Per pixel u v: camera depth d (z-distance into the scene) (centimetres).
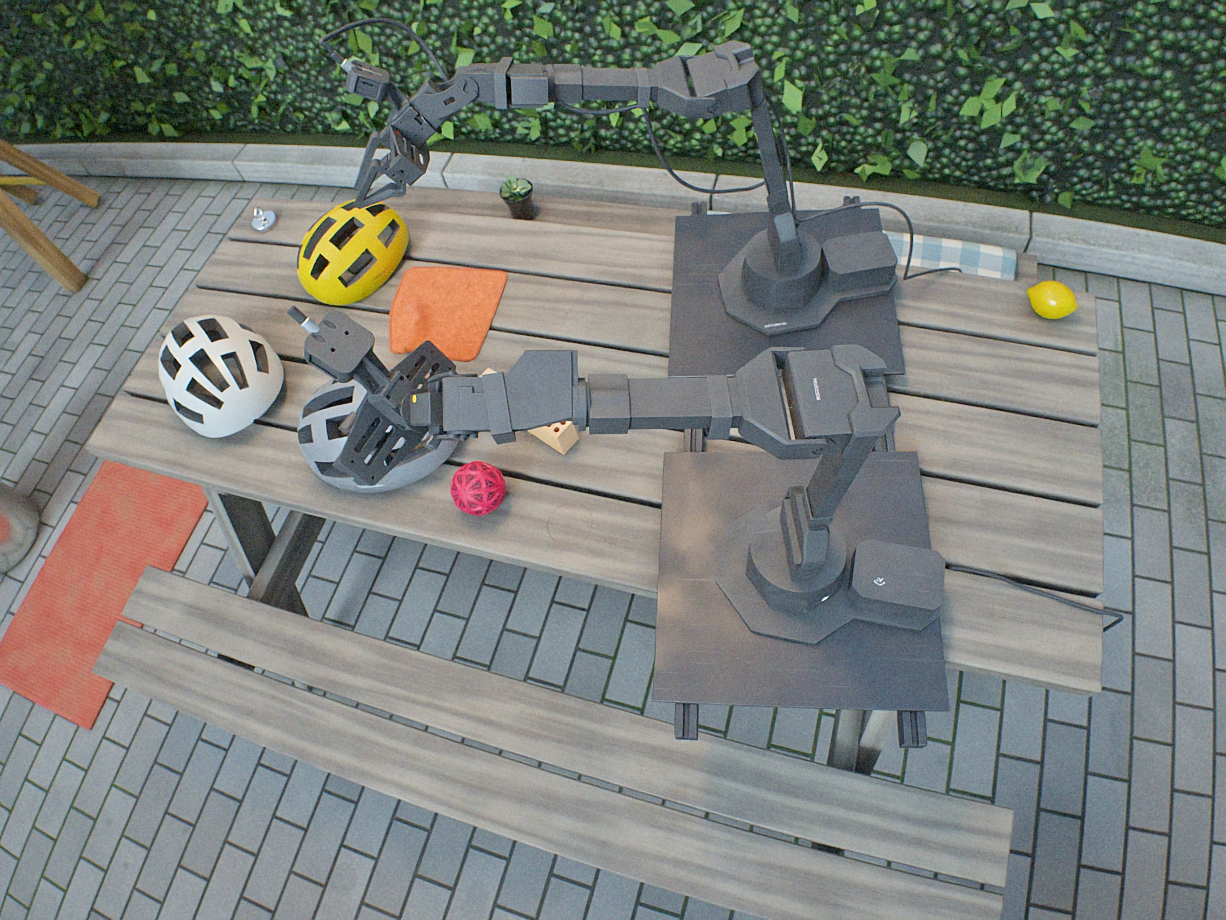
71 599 202.2
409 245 147.6
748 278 119.0
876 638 93.8
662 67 88.6
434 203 198.6
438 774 124.8
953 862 107.5
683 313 124.6
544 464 117.7
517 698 129.6
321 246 133.9
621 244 139.6
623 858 114.6
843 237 121.2
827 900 107.6
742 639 96.1
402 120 86.4
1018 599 97.1
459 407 58.3
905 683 90.6
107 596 201.0
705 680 94.2
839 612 95.3
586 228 143.1
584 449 118.1
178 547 205.9
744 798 116.7
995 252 159.5
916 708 88.9
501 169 252.8
